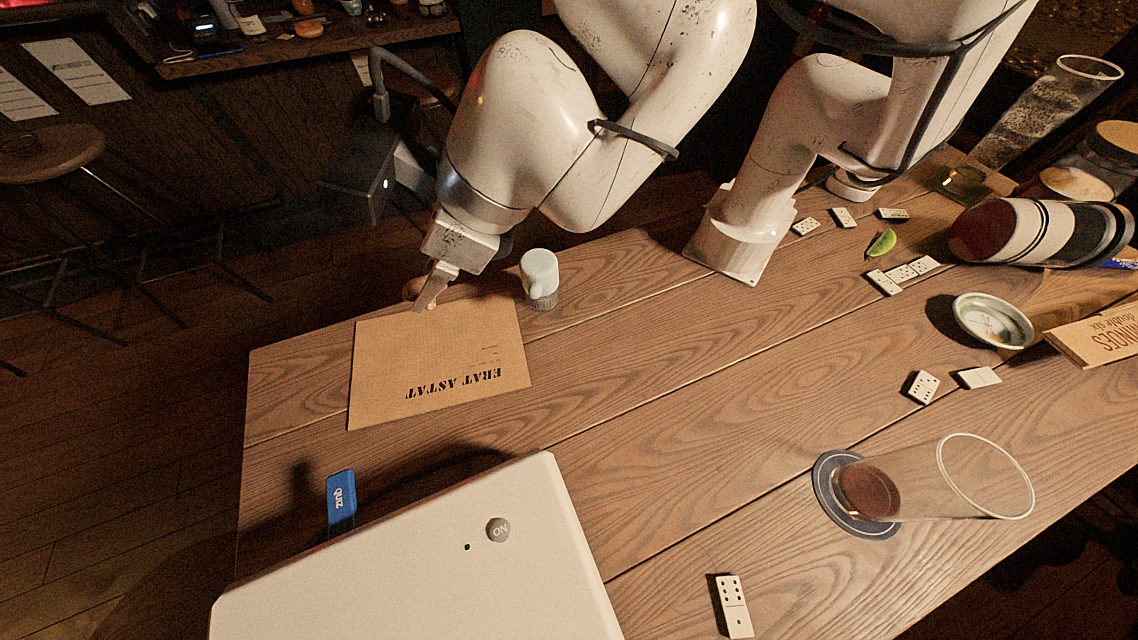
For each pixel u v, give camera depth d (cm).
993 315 51.9
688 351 49.9
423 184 25.9
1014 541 37.7
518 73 18.6
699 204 215.5
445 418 44.9
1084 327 47.0
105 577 117.5
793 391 46.7
